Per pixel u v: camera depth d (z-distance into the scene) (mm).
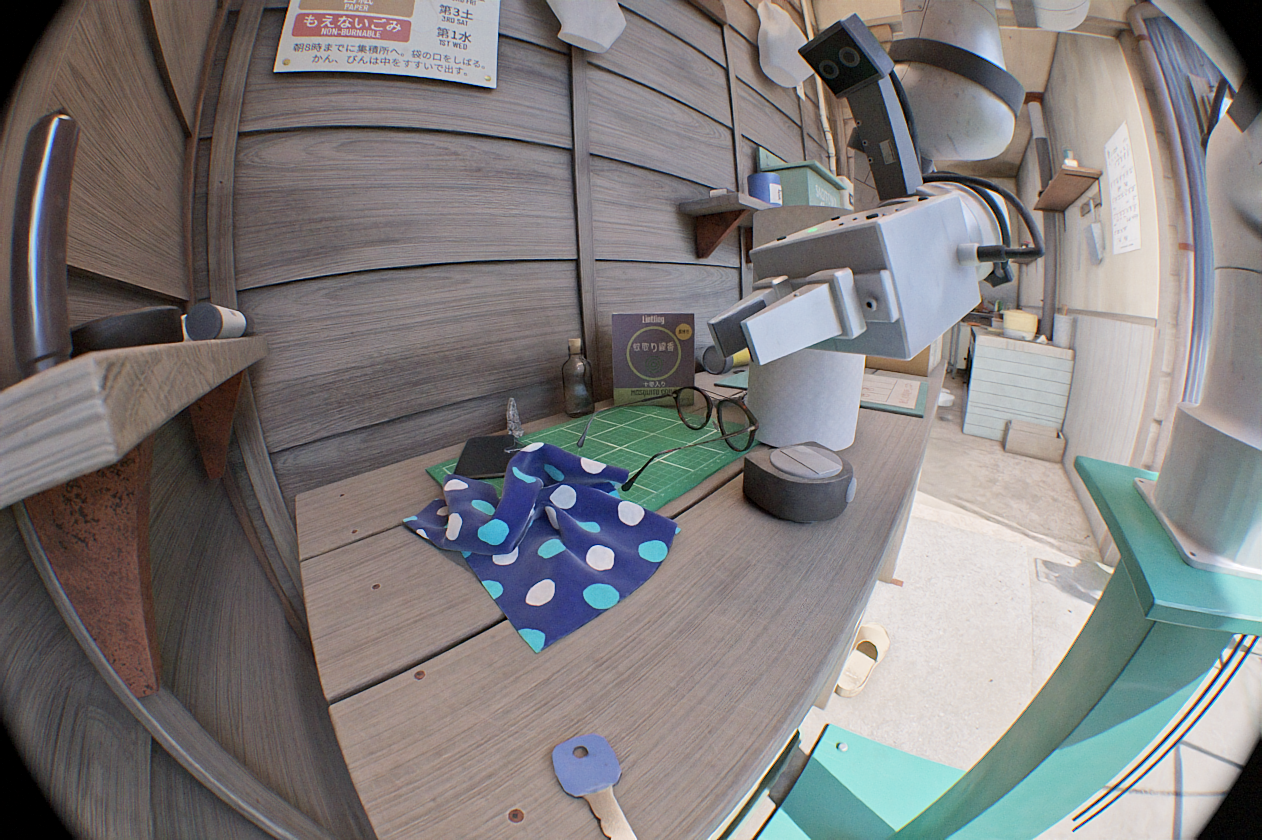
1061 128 1176
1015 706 505
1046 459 1590
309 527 259
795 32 711
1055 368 1588
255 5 144
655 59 559
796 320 153
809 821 436
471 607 193
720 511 283
